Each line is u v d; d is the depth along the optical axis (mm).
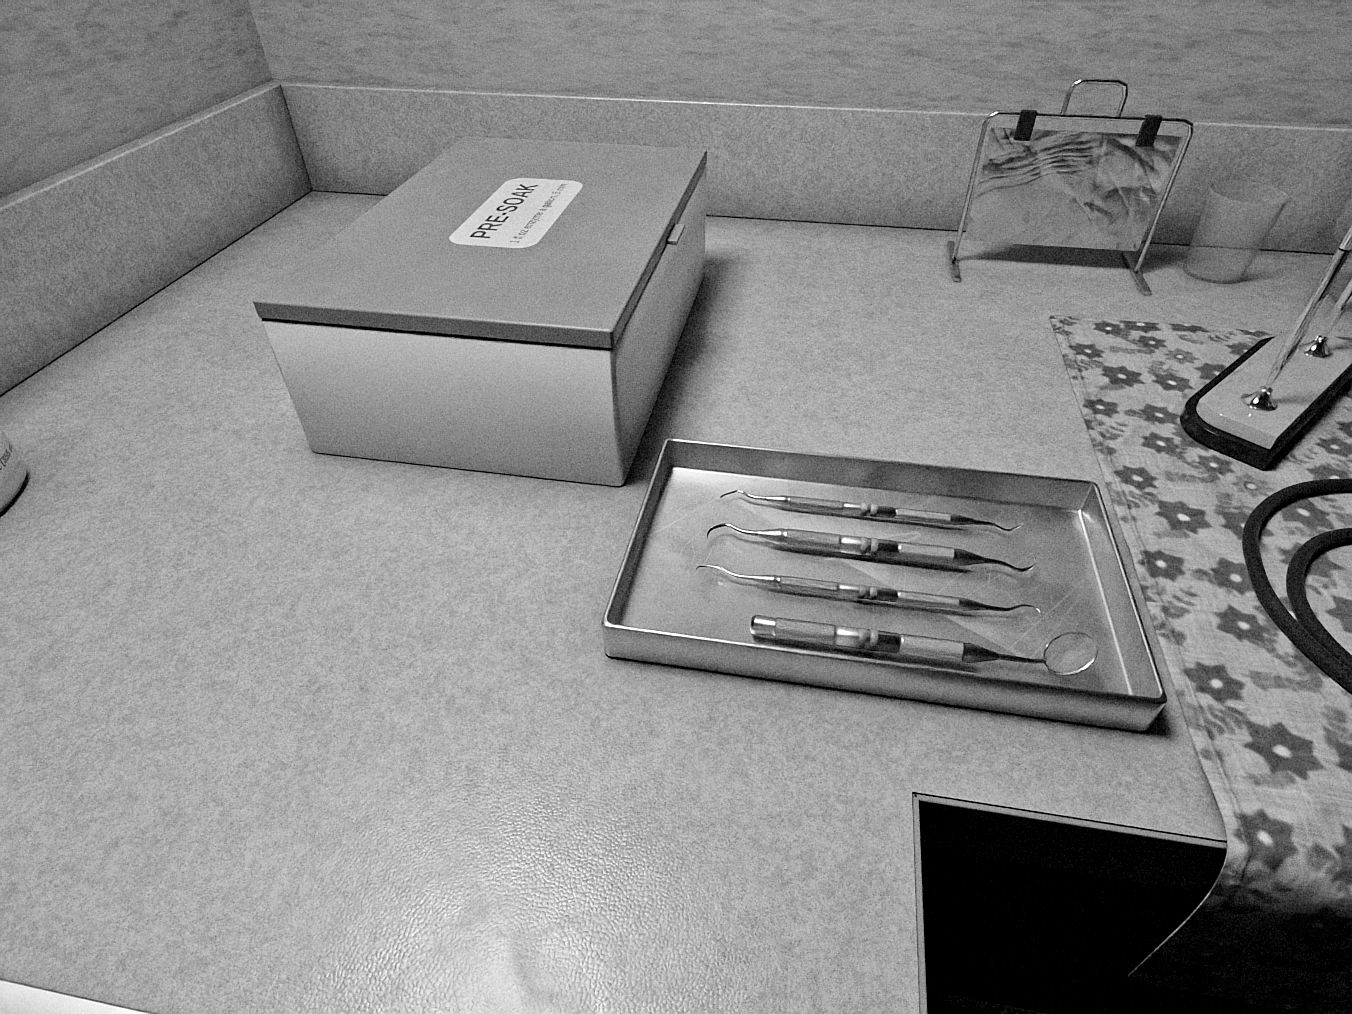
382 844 302
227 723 343
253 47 753
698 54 702
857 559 414
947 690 341
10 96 539
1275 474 468
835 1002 262
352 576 410
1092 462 479
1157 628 380
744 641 373
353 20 735
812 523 435
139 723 343
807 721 343
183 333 605
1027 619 383
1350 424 506
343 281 438
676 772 325
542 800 316
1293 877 297
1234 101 655
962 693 341
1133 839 307
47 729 341
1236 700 349
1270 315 618
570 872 294
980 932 473
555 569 413
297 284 436
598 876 293
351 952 274
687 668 365
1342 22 610
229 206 723
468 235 486
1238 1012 482
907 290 654
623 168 577
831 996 263
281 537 432
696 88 721
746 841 303
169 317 625
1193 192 689
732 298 645
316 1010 260
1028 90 676
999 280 667
